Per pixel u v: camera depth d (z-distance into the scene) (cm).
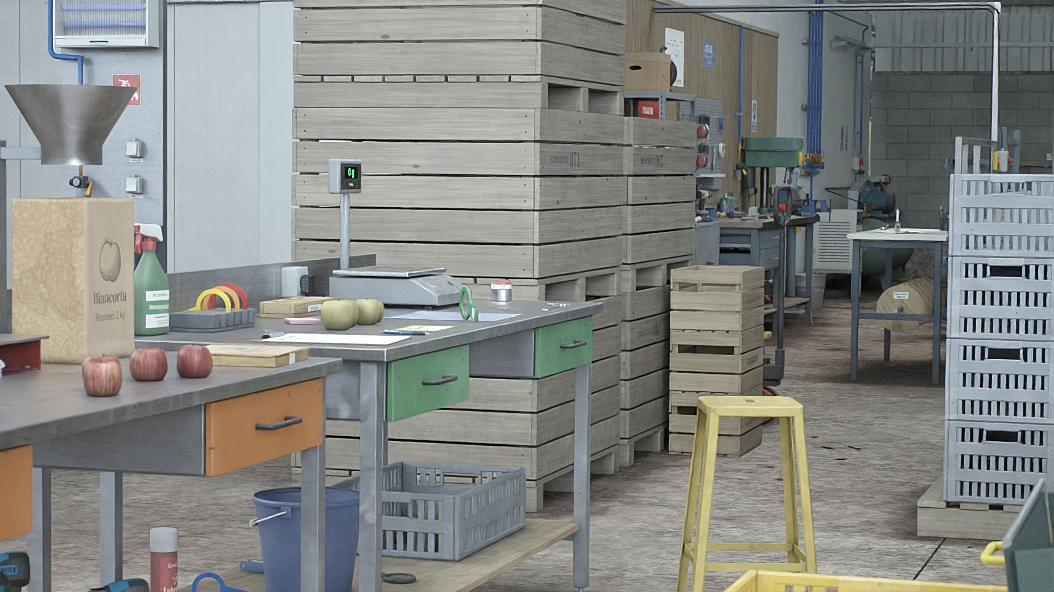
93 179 1053.5
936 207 2587.8
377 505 493.6
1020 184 883.6
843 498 873.4
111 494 512.5
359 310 555.8
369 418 491.9
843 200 2438.8
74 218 440.7
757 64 1961.2
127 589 410.3
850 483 914.9
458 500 591.3
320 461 461.5
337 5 840.3
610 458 932.7
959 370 776.6
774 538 777.9
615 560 731.5
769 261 1660.6
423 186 833.2
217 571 704.5
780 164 1893.6
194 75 1446.0
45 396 382.8
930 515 783.5
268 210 1428.6
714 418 608.3
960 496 779.0
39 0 1477.2
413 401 508.6
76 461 415.9
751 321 1008.3
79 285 441.2
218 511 824.8
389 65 835.3
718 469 952.9
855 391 1289.5
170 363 447.1
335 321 537.5
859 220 2209.2
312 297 602.1
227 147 1441.8
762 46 1980.0
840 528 800.9
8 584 418.5
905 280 2415.3
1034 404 824.5
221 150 1443.2
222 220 1445.9
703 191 1672.1
